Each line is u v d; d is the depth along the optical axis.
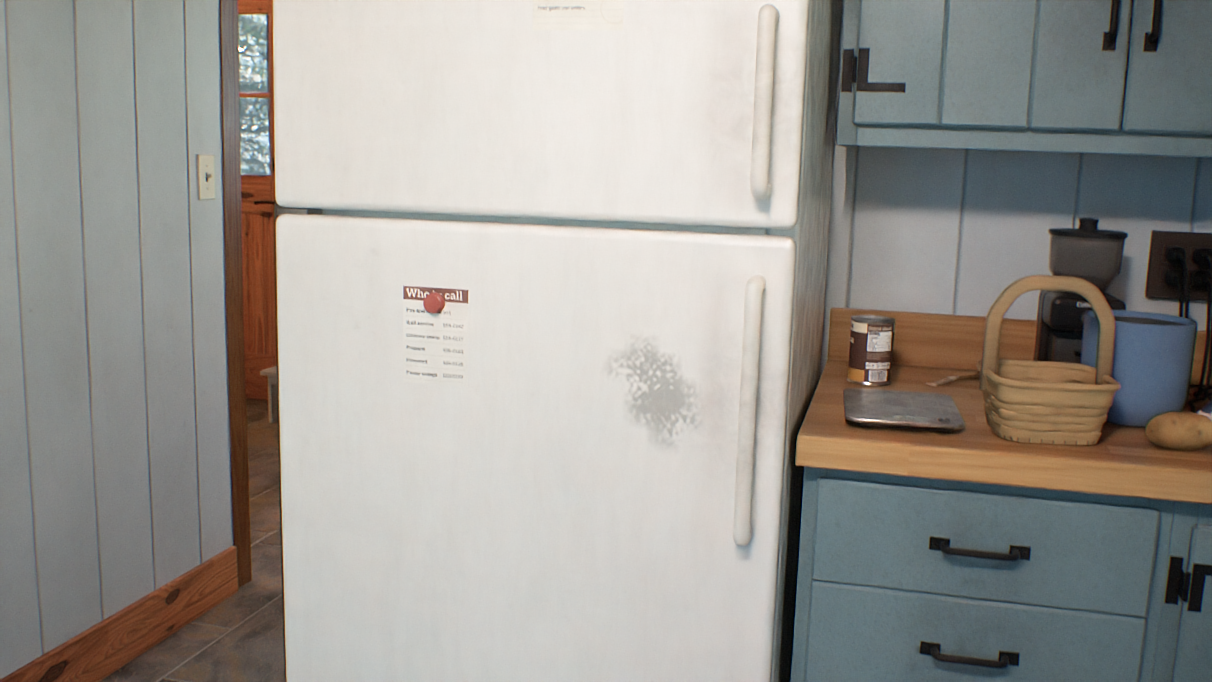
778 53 1.430
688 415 1.535
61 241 2.508
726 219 1.481
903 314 2.129
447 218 1.646
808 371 1.856
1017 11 1.713
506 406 1.602
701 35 1.452
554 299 1.559
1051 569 1.546
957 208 2.095
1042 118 1.728
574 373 1.568
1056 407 1.554
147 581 2.892
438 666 1.697
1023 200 2.063
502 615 1.655
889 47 1.770
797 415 1.699
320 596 1.732
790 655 1.934
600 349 1.553
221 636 2.984
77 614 2.640
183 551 3.036
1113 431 1.658
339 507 1.699
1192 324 1.639
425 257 1.599
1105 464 1.484
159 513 2.923
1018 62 1.724
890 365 1.952
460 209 1.576
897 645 1.619
